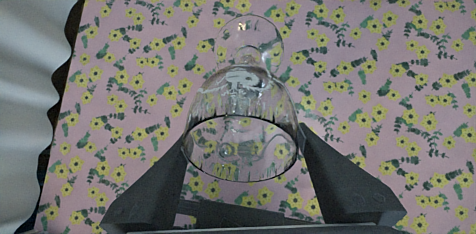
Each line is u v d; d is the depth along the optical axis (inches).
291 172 12.37
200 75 13.15
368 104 12.46
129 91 13.31
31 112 12.47
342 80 12.66
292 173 12.36
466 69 12.33
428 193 11.88
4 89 10.68
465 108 12.15
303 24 13.08
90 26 13.82
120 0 13.87
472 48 12.42
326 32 12.96
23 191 12.13
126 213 3.55
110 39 13.67
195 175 12.65
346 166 3.82
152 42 13.50
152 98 13.19
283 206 12.24
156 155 12.88
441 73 12.39
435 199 11.83
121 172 12.91
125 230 3.66
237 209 11.34
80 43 13.76
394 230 2.70
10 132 10.96
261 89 4.23
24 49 11.55
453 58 12.43
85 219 12.78
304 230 2.83
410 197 11.91
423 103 12.30
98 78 13.49
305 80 12.78
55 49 12.73
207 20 13.43
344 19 12.97
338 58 12.78
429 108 12.26
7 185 11.45
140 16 13.70
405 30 12.71
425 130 12.17
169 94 13.16
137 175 12.84
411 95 12.38
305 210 12.15
